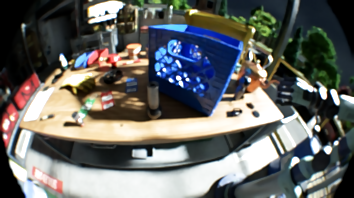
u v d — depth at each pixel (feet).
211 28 3.675
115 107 1.306
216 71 0.996
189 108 1.476
